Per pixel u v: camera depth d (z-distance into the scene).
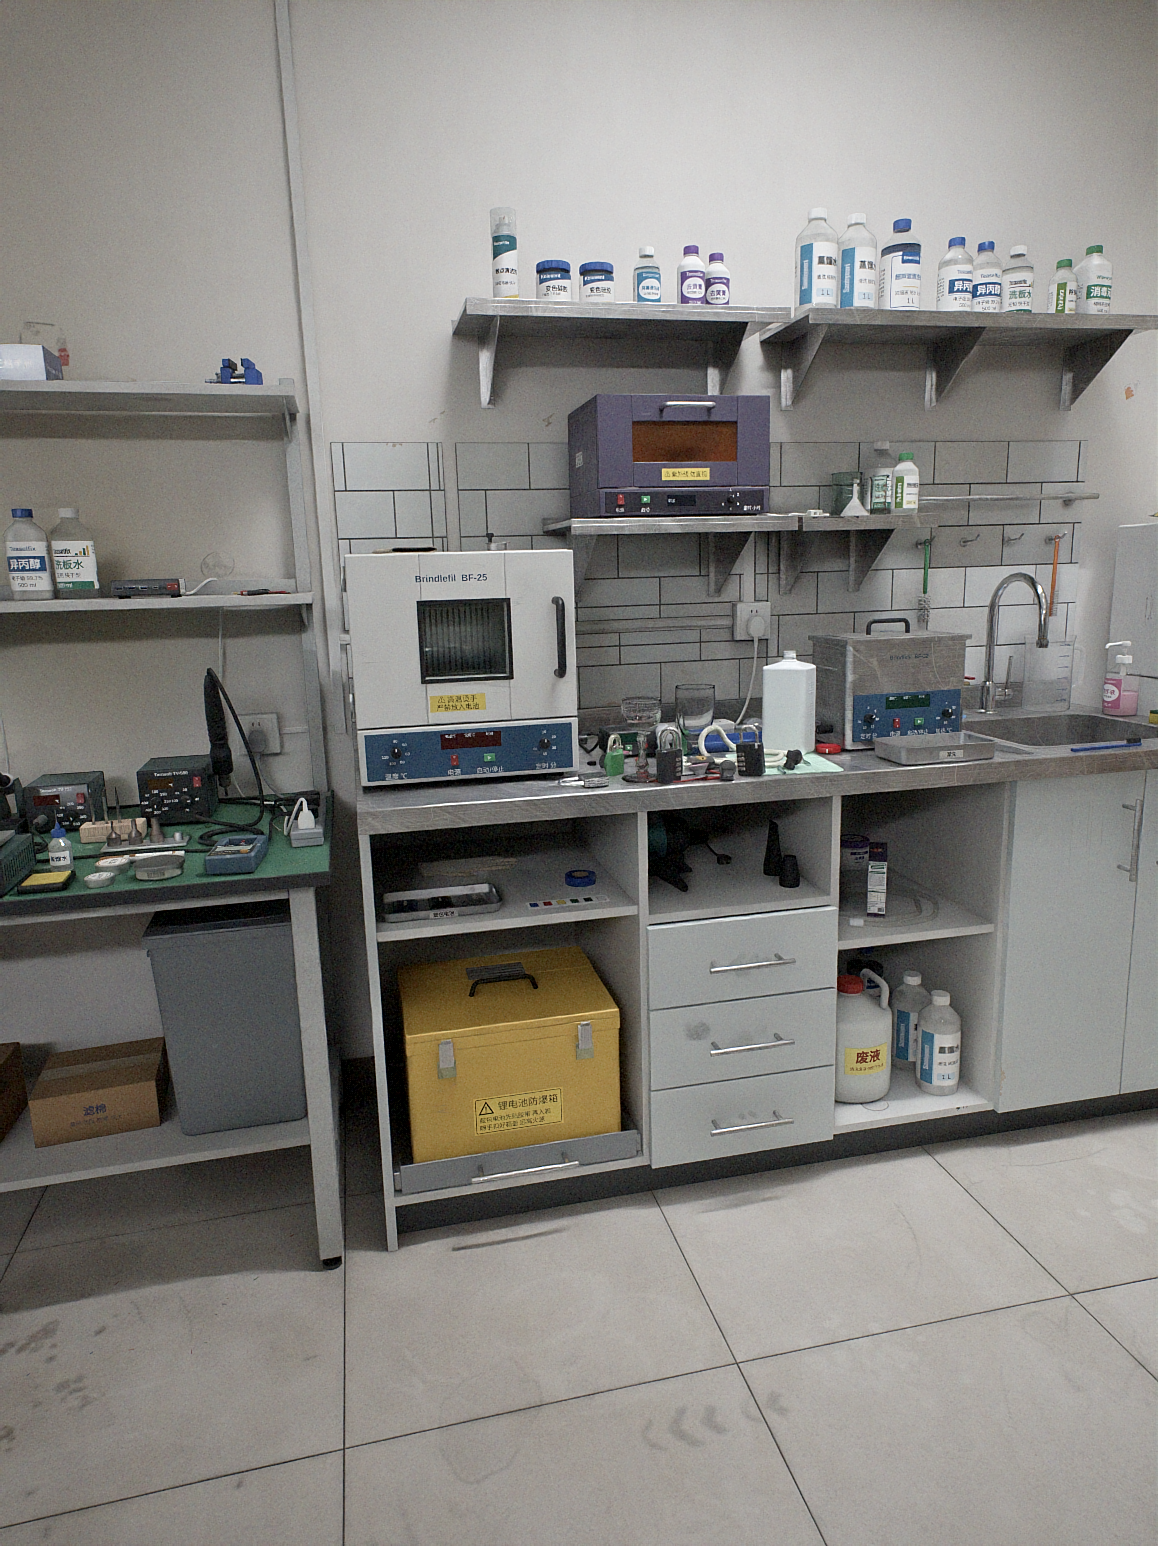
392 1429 1.483
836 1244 1.850
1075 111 2.359
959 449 2.443
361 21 1.994
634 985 1.923
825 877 1.950
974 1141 2.163
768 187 2.231
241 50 1.958
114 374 2.010
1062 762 1.954
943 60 2.267
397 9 2.005
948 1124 2.156
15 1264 1.867
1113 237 2.439
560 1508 1.354
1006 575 2.536
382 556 1.715
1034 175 2.365
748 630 2.368
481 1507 1.359
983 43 2.281
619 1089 1.927
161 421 2.044
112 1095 1.939
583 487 2.096
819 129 2.233
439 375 2.148
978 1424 1.467
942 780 1.901
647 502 1.993
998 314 2.135
